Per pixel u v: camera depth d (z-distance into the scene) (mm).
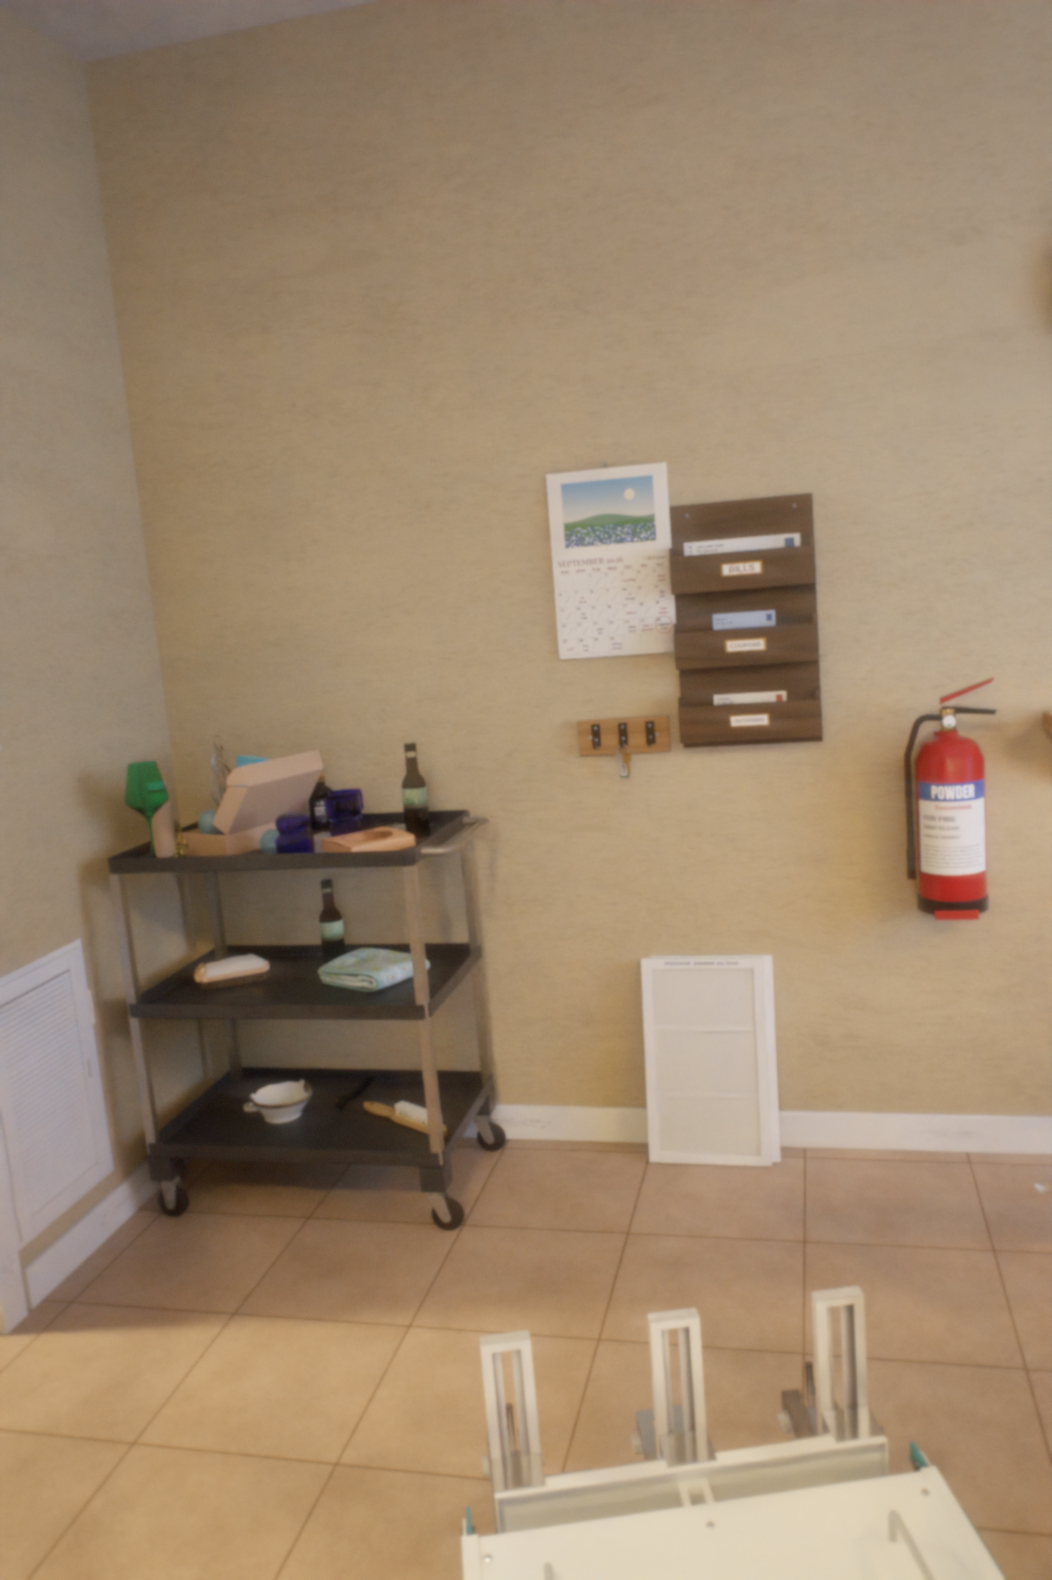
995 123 2451
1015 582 2593
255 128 2798
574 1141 3042
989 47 2430
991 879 2712
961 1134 2814
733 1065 2857
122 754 2910
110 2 2601
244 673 3044
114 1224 2772
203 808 3137
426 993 2549
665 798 2851
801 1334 2195
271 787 2715
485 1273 2478
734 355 2644
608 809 2888
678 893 2884
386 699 2969
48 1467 2004
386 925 3075
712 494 2706
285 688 3026
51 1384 2226
